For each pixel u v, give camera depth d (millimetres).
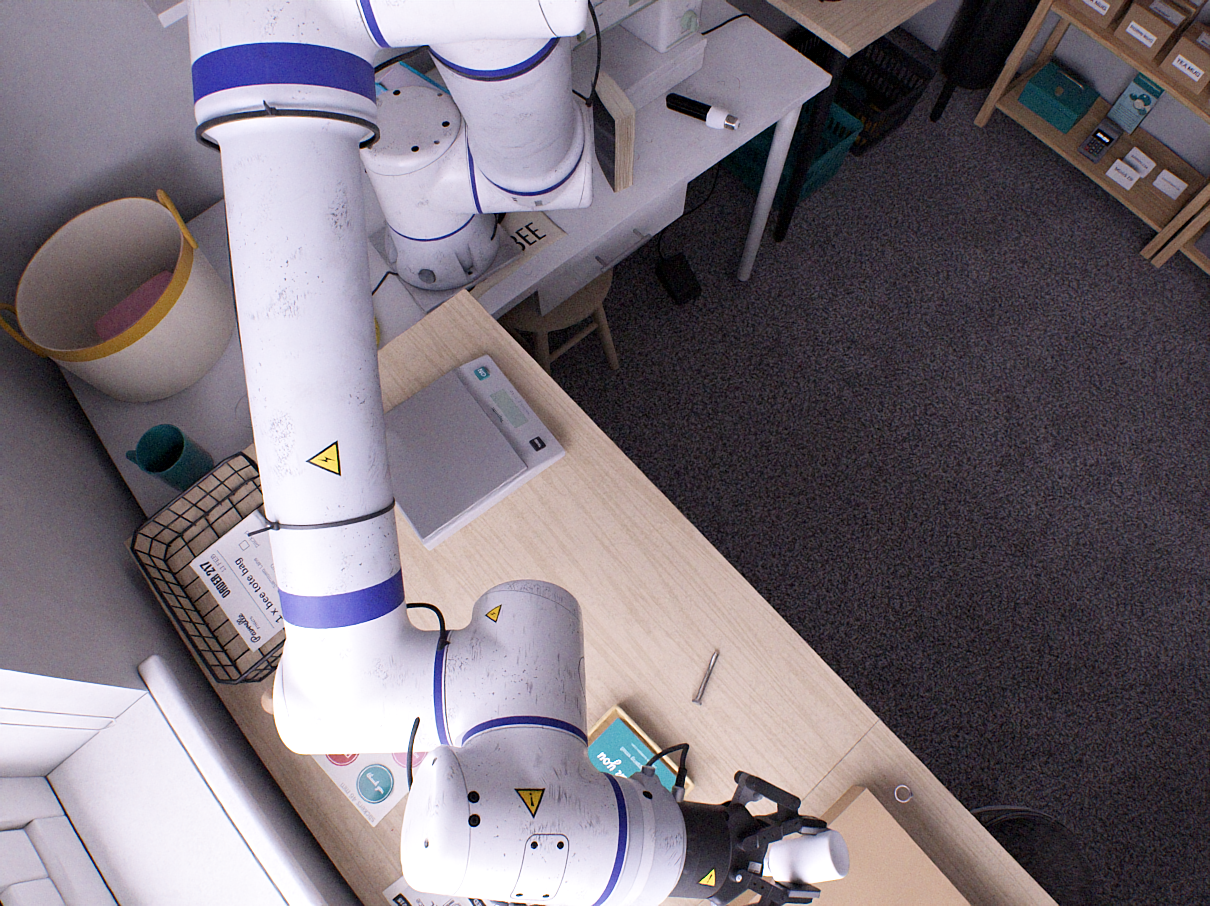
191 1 443
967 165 2319
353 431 521
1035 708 1698
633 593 918
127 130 1109
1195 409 1999
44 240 1135
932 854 806
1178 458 1941
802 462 1930
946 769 1648
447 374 983
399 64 1258
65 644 666
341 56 464
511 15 474
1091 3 1865
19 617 623
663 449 1941
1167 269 2183
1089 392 2014
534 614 598
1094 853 1570
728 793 832
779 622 906
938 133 2367
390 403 1011
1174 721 1679
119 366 1037
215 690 920
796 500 1891
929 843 810
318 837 808
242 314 498
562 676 568
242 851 697
